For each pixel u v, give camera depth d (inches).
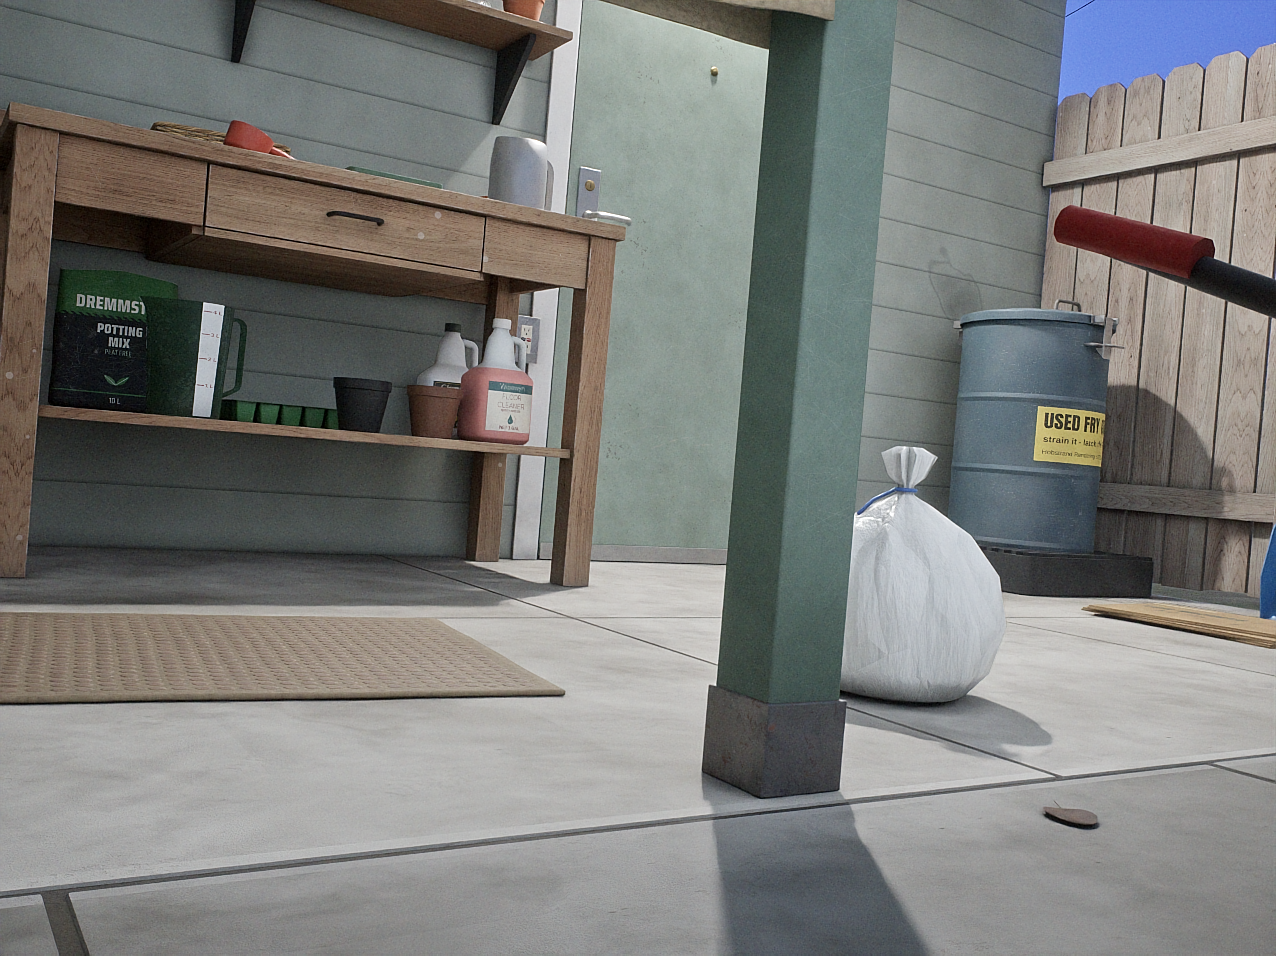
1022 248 174.86
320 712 52.66
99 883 31.57
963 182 167.77
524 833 38.36
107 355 103.13
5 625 65.76
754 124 147.98
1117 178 166.88
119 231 108.68
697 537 146.67
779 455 45.24
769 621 45.10
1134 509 159.40
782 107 46.46
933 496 167.86
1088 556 146.32
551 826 39.30
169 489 113.88
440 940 29.59
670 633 85.68
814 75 44.92
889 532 66.20
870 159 46.03
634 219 139.53
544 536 135.43
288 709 52.73
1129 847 42.30
